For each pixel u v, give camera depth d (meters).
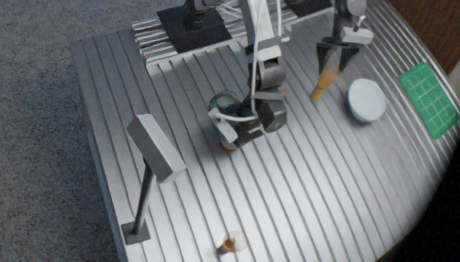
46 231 1.459
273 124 0.681
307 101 0.925
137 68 1.135
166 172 0.384
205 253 0.680
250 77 0.731
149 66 1.134
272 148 0.848
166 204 0.800
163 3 2.459
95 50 1.229
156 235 0.752
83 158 1.726
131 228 0.758
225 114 0.816
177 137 0.937
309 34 1.109
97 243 1.386
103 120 1.029
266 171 0.811
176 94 1.042
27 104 2.012
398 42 0.980
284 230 0.666
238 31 1.128
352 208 0.638
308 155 0.800
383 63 0.938
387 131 0.760
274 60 0.710
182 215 0.769
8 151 1.803
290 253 0.614
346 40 0.675
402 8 1.632
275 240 0.654
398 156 0.693
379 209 0.599
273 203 0.730
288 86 0.980
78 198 1.568
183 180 0.840
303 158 0.807
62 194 1.594
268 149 0.848
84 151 1.755
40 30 2.426
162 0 2.482
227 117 0.737
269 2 1.201
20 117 1.953
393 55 0.947
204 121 0.958
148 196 0.532
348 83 0.928
